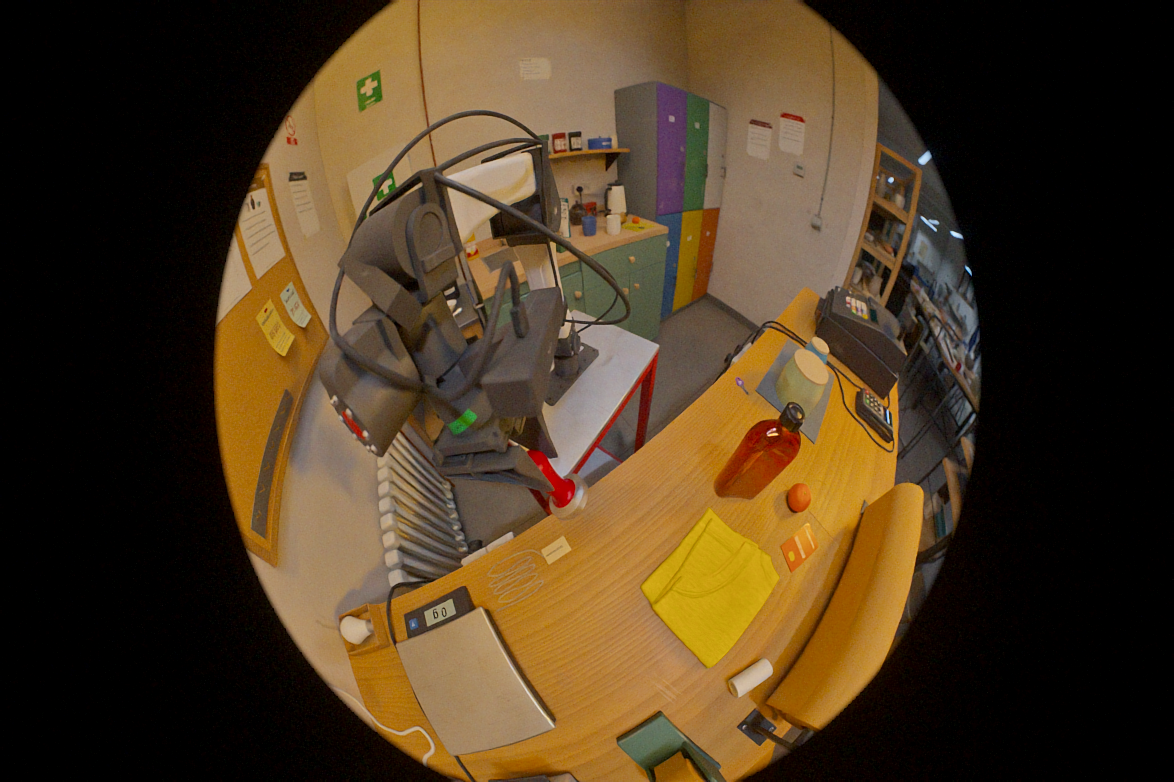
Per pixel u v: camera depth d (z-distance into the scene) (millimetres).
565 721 155
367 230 100
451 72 618
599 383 612
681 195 1511
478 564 323
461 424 189
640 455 450
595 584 308
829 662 83
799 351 460
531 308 184
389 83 438
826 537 275
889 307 2029
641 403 840
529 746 114
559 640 249
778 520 327
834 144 705
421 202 113
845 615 124
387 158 641
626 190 1613
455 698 139
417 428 1186
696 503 379
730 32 691
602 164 1495
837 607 153
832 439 402
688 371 1837
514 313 141
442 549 754
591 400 580
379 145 630
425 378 150
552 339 175
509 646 237
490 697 155
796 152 997
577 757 105
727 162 1537
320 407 432
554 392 589
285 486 193
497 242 1395
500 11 464
